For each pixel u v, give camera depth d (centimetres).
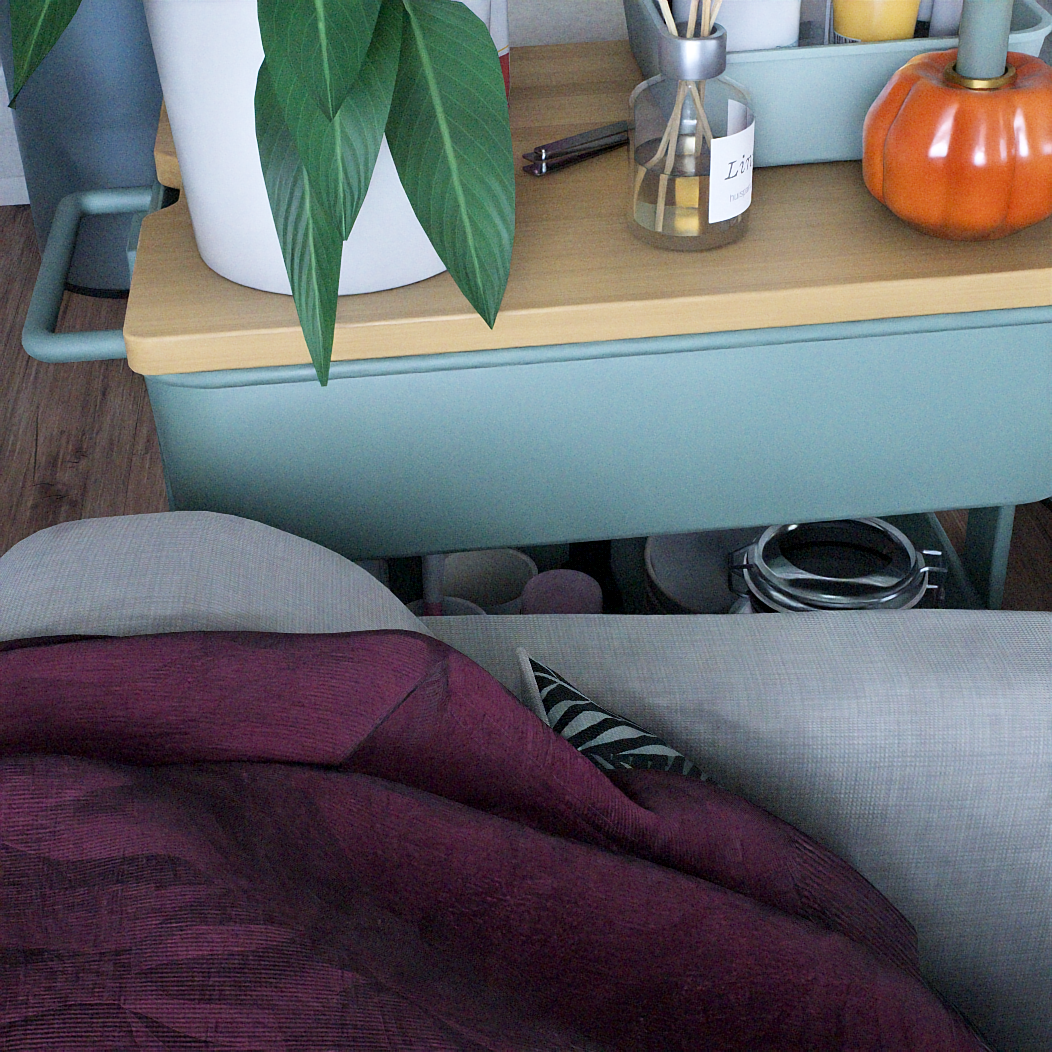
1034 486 83.3
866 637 77.0
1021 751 74.6
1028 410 80.7
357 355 74.8
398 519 80.4
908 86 76.9
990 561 102.8
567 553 121.3
